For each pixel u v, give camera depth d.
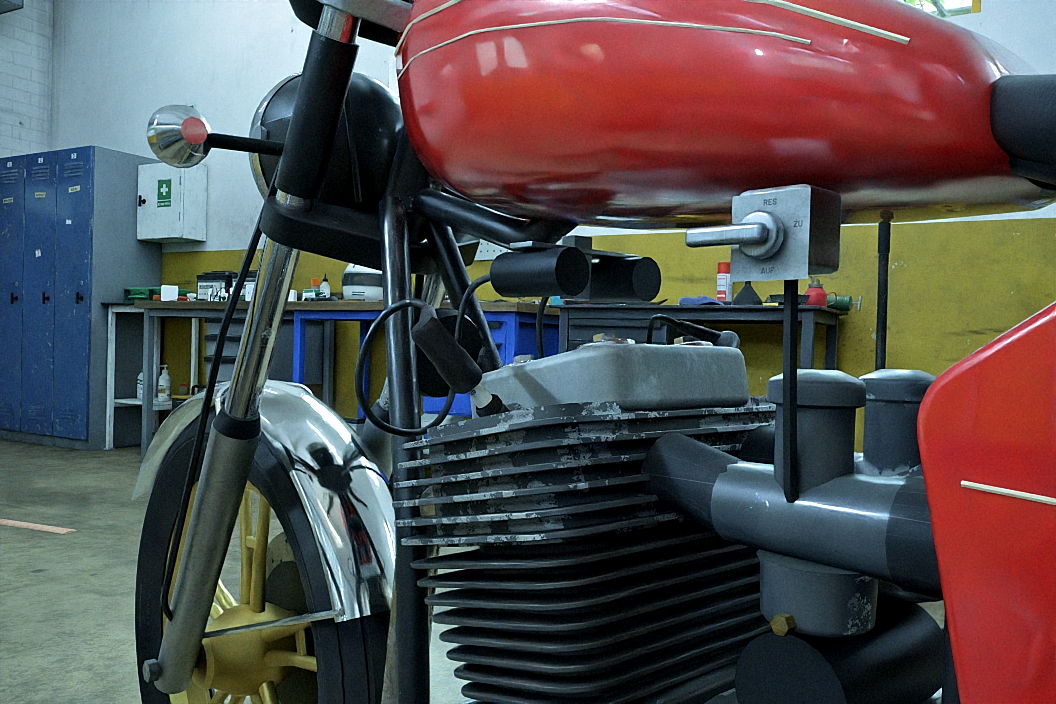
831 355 3.474
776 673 0.480
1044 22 3.189
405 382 0.761
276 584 1.189
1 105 5.874
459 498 0.546
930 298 3.378
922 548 0.411
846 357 3.532
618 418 0.543
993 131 0.408
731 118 0.458
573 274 0.638
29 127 6.044
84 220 5.175
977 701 0.342
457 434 0.561
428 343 0.553
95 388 5.216
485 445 0.564
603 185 0.553
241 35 5.232
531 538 0.503
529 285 0.650
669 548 0.596
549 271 0.629
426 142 0.654
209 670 1.042
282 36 5.067
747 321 3.646
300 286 5.001
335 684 0.871
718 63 0.456
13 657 1.905
